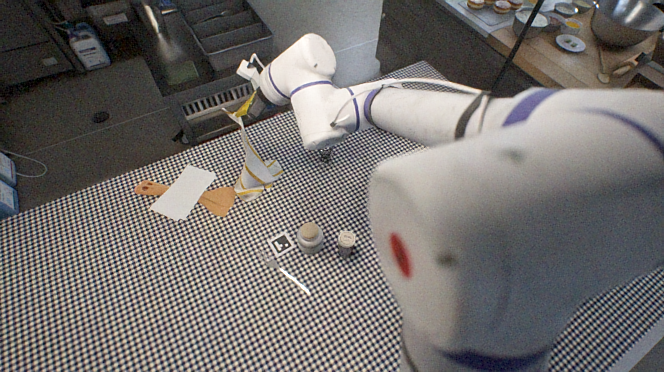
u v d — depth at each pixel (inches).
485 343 8.31
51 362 33.37
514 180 6.52
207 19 66.22
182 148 92.36
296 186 46.12
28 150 89.85
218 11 66.18
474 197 6.27
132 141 93.00
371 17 132.53
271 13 131.20
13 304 36.22
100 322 35.58
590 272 6.64
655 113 7.87
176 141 93.64
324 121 27.14
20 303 36.30
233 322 36.12
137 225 41.93
